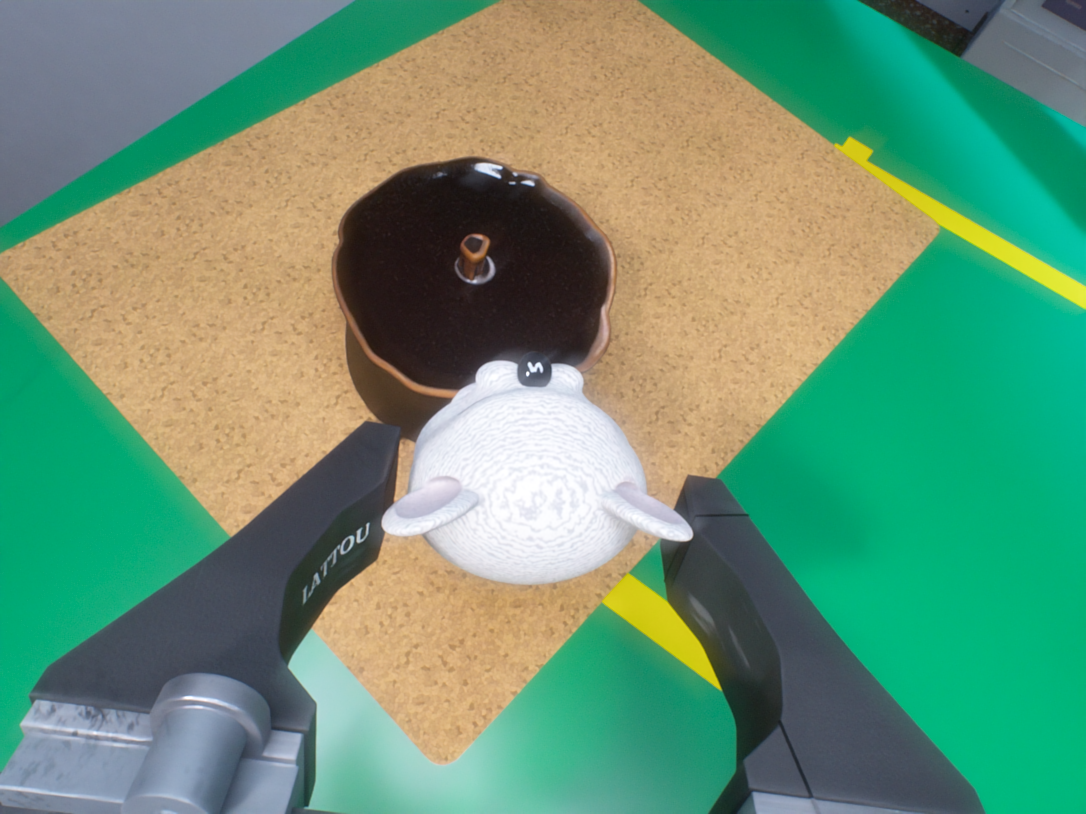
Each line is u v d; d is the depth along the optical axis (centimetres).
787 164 50.1
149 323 37.2
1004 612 37.9
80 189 40.7
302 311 38.9
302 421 36.1
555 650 33.0
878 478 40.4
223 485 34.0
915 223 49.5
